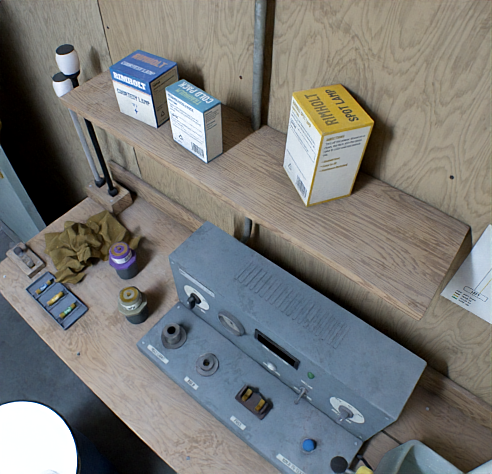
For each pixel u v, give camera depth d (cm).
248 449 90.2
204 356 97.2
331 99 56.8
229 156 71.6
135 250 124.7
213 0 66.3
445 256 58.2
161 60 73.0
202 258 90.4
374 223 62.1
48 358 193.9
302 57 62.7
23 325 204.6
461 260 67.7
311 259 97.7
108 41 93.9
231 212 108.2
